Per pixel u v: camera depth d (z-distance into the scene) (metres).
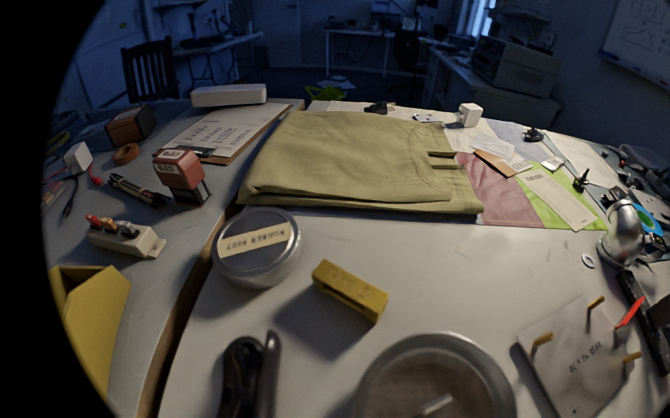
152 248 0.182
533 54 1.048
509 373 0.151
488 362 0.142
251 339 0.146
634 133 0.774
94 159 0.268
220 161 0.292
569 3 1.049
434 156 0.359
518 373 0.151
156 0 1.343
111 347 0.110
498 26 1.332
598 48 0.914
